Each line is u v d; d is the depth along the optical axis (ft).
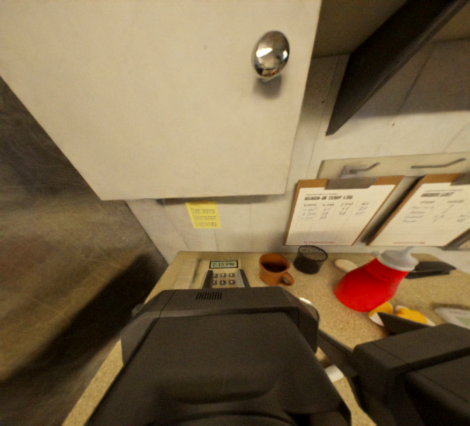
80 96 0.535
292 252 1.758
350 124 0.890
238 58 0.444
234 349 0.188
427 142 0.924
